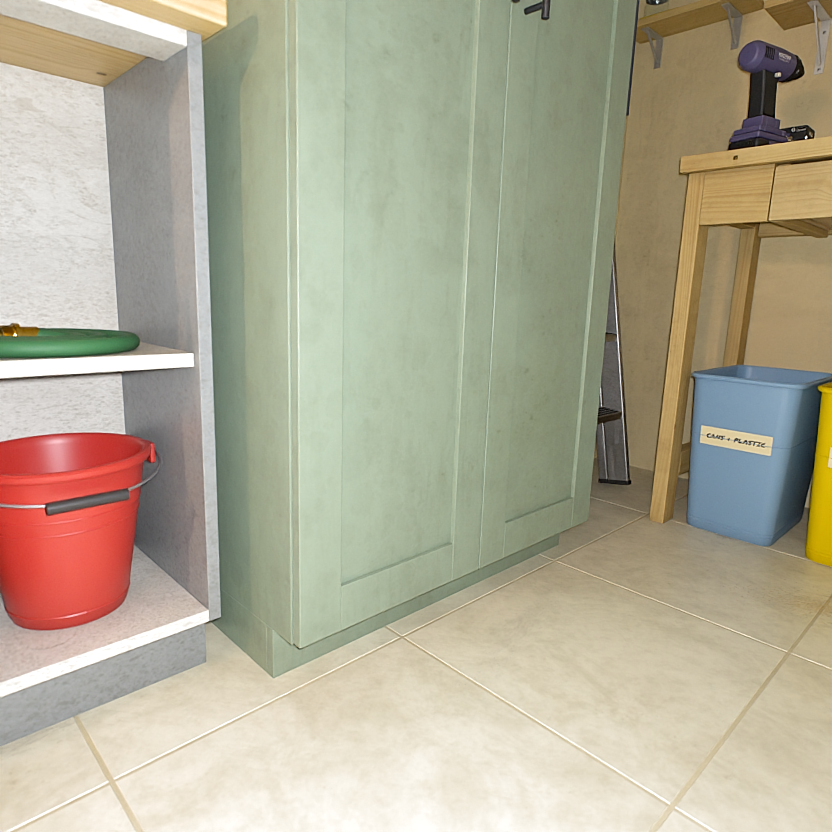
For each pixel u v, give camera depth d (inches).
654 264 77.48
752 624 42.58
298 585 31.68
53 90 34.32
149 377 35.85
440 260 35.31
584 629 41.20
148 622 31.86
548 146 40.65
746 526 56.94
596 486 73.14
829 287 64.19
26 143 33.85
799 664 37.99
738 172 52.72
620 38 43.95
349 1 28.33
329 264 29.59
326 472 31.59
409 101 31.78
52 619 30.41
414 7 31.01
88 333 32.09
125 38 27.05
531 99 38.14
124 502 31.40
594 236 46.30
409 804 26.57
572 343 46.79
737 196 52.99
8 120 33.12
